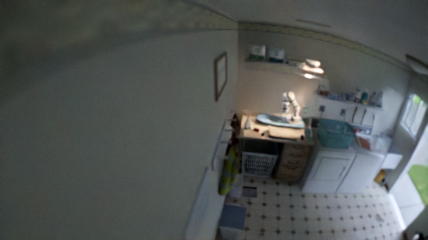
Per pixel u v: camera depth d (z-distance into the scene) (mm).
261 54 2144
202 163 923
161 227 478
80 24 156
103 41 208
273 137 2335
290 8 688
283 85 2478
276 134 2335
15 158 99
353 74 1995
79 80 183
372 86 1948
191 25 544
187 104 615
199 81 723
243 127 2610
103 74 227
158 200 455
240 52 2375
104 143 250
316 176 2285
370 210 1931
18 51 83
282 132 2380
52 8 104
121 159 296
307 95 2446
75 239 175
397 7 133
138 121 341
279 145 2741
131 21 257
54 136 155
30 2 70
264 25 2058
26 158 114
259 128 2571
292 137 2276
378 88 1913
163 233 493
